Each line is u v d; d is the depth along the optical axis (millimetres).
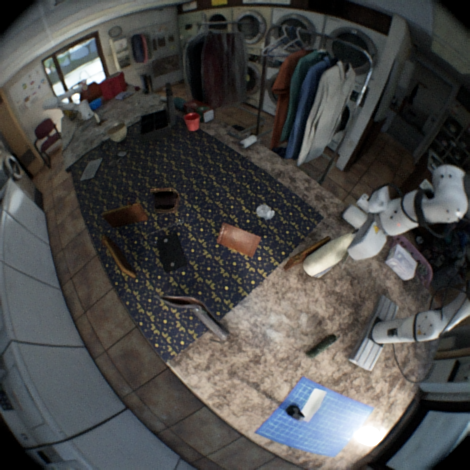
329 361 575
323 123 993
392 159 2620
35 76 1151
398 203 301
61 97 978
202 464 746
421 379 444
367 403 454
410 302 662
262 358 593
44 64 1143
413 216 265
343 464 273
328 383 530
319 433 410
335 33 1148
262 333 638
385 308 626
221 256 777
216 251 786
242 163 1031
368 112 1497
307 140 974
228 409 491
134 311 654
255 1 1295
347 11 802
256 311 678
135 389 1112
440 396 575
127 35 1948
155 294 693
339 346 602
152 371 1216
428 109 3014
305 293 710
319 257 616
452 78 897
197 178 972
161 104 1429
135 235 811
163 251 765
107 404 829
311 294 707
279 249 796
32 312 806
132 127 1254
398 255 711
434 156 1353
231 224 847
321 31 1261
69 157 1125
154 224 840
